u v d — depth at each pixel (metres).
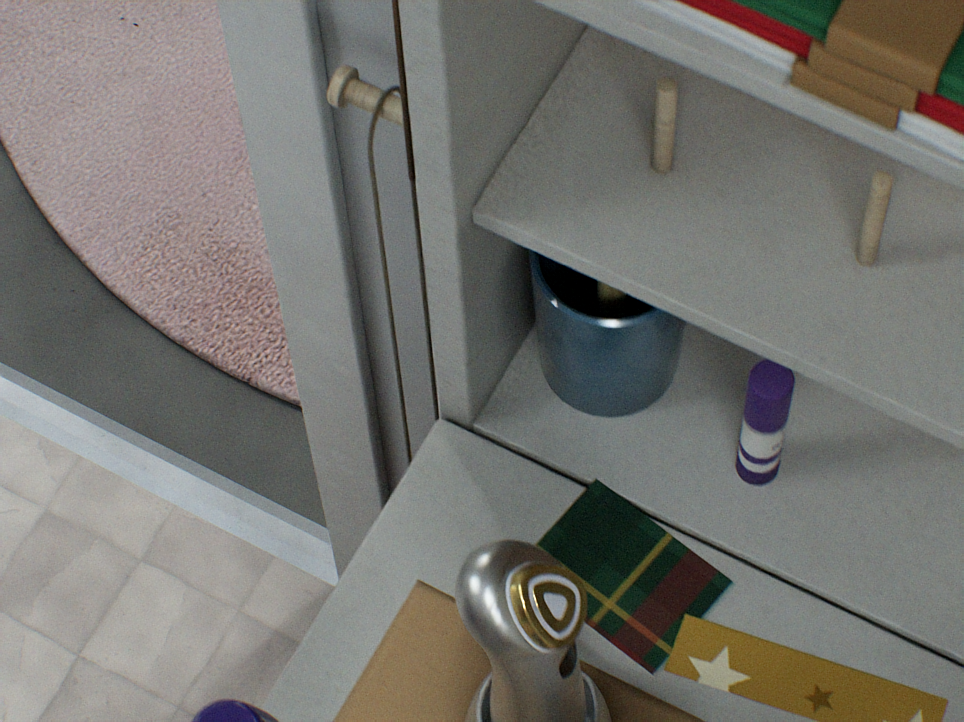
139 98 2.347
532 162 1.035
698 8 0.831
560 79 1.054
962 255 1.008
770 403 1.088
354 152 1.332
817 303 1.000
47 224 2.296
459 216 1.015
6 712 2.073
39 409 2.202
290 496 2.159
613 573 1.147
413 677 1.126
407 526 1.162
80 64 2.368
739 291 1.003
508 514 1.163
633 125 1.042
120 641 2.101
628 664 1.126
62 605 2.117
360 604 1.144
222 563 2.131
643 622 1.135
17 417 2.202
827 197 1.022
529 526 1.160
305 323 1.532
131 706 2.073
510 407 1.189
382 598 1.145
